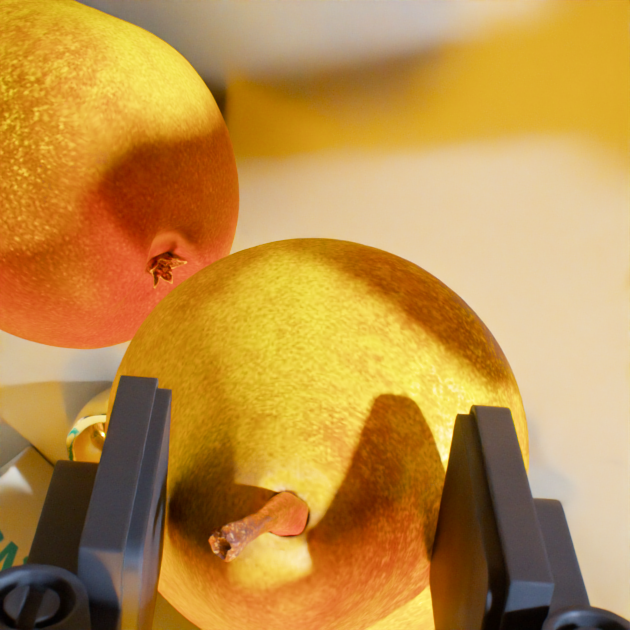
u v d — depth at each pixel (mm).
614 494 319
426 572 197
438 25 263
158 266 277
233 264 215
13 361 423
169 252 278
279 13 282
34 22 270
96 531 148
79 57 262
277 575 170
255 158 312
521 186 277
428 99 276
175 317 211
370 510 179
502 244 289
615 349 291
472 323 214
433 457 194
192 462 186
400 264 216
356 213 306
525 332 302
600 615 148
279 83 294
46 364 414
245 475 177
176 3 295
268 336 198
